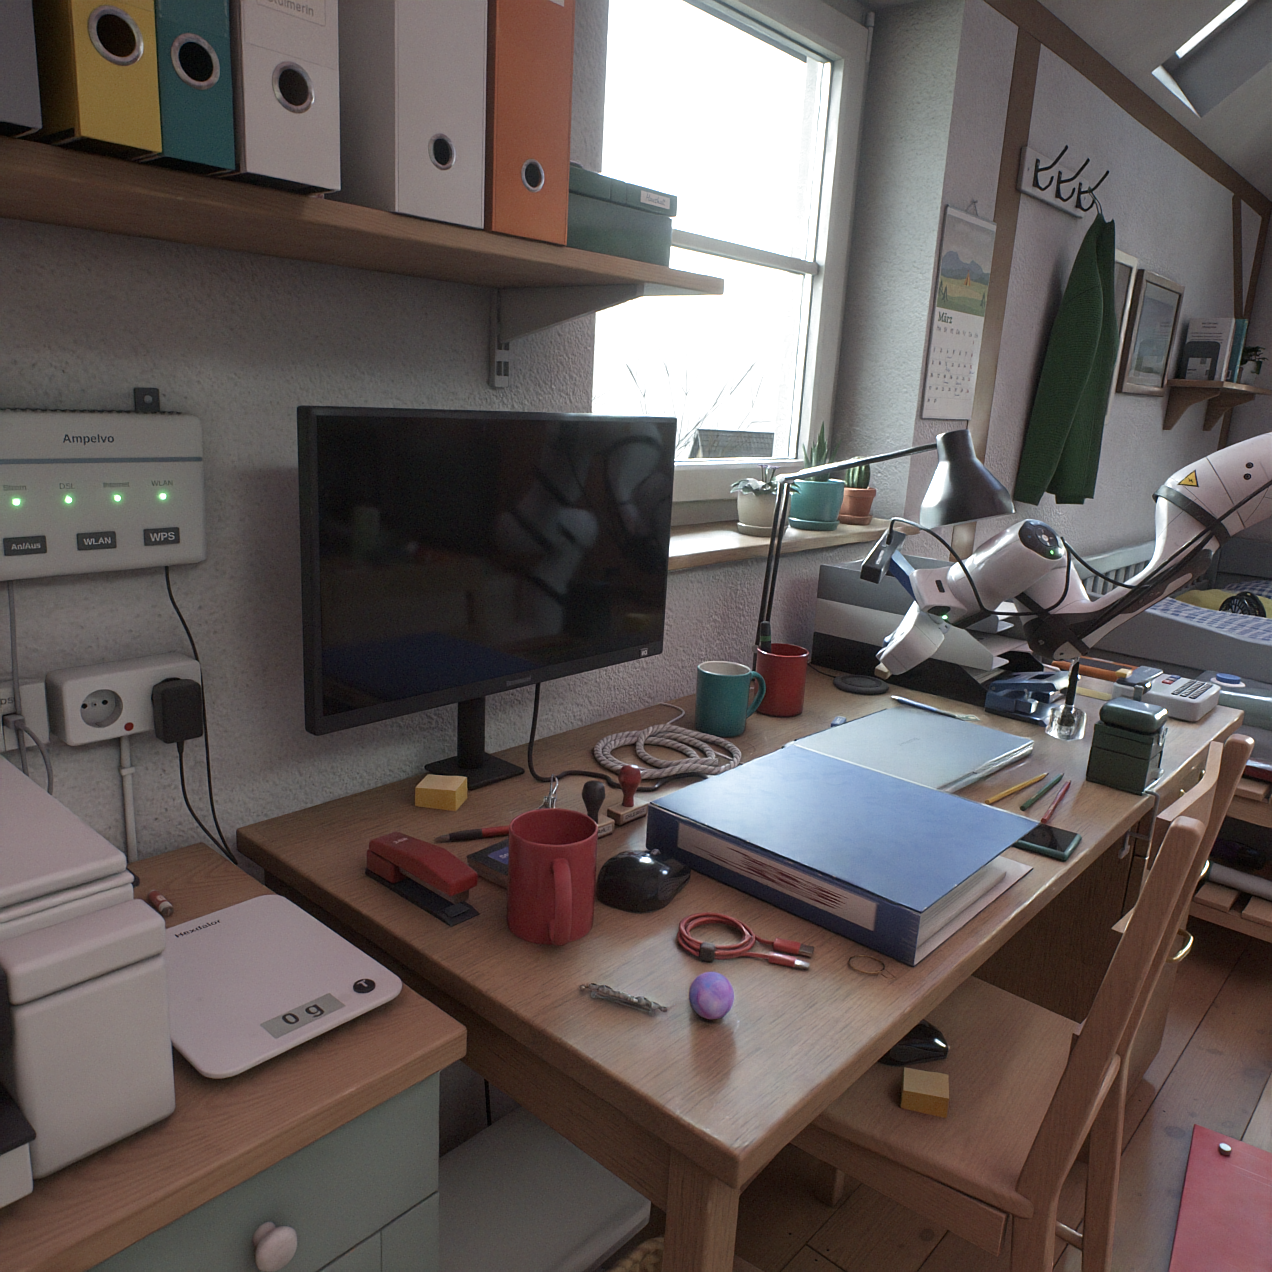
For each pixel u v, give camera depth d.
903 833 1.043
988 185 2.211
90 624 0.988
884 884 0.930
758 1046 0.777
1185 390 3.505
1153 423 3.474
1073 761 1.454
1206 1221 1.575
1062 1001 1.612
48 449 0.893
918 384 2.158
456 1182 1.355
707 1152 0.681
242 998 0.803
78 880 0.652
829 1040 0.789
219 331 1.024
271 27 0.697
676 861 1.021
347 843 1.073
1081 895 1.567
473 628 1.134
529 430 1.137
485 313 1.268
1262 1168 1.694
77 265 0.917
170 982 0.818
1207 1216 1.585
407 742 1.313
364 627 1.025
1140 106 2.785
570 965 0.871
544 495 1.174
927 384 2.170
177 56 0.659
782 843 1.003
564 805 1.201
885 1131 1.093
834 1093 0.757
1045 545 1.376
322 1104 0.718
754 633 1.874
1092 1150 1.288
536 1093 0.838
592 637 1.286
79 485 0.918
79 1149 0.641
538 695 1.274
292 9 0.705
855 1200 1.593
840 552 2.051
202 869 1.041
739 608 1.820
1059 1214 1.588
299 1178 0.733
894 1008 0.836
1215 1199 1.621
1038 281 2.513
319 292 1.096
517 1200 1.331
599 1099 0.784
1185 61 3.091
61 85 0.629
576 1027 0.787
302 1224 0.744
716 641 1.787
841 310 2.236
